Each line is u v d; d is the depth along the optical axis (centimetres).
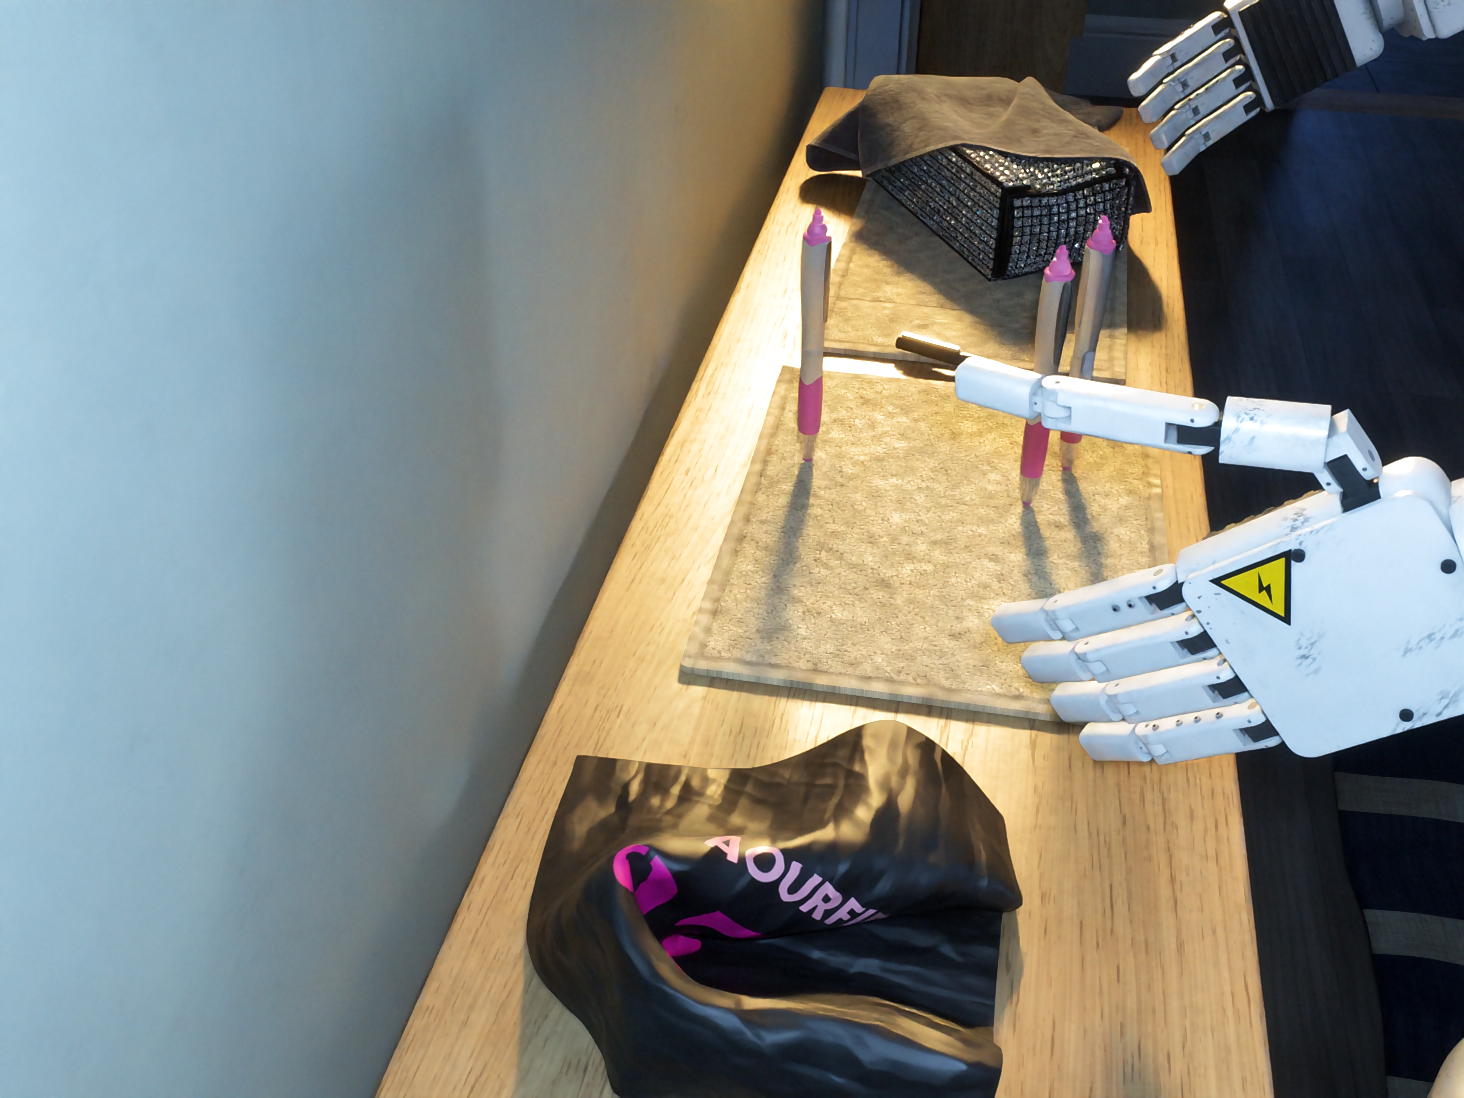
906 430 87.2
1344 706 49.1
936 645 71.0
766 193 127.2
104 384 35.0
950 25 253.0
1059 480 82.9
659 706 67.9
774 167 129.9
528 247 65.1
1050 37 251.1
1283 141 362.4
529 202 64.5
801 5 134.5
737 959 54.9
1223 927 57.7
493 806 69.5
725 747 65.8
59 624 34.3
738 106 110.0
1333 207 329.2
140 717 38.2
